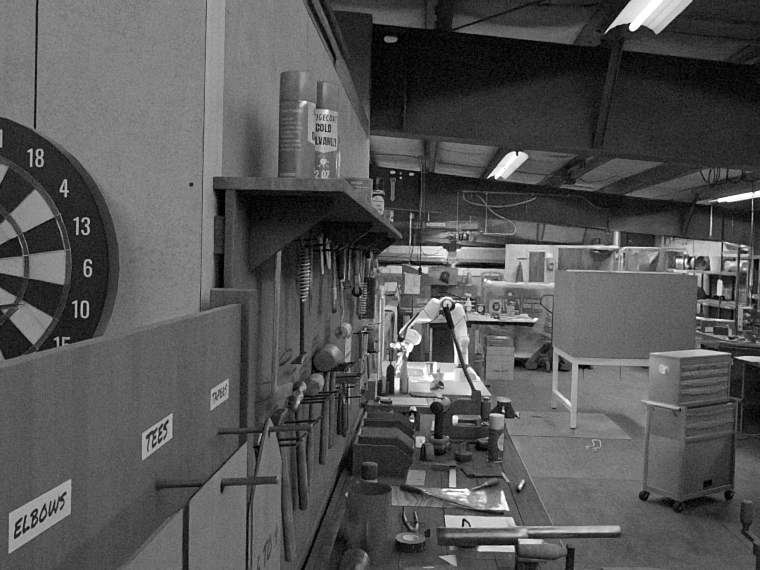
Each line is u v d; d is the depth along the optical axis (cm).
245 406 108.3
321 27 225.7
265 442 94.5
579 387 1034.0
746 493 570.3
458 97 440.4
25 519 49.3
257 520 90.8
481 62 439.0
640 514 518.2
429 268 1064.5
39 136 107.5
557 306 857.0
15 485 48.1
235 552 80.0
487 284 1228.2
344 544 225.5
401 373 466.9
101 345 60.7
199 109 109.9
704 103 432.0
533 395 965.0
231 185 115.0
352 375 242.5
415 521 243.3
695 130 432.8
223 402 99.1
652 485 543.5
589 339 769.6
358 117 354.6
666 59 427.7
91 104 110.8
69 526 55.8
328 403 207.7
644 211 1152.3
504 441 358.1
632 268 1534.3
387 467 295.5
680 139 433.5
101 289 107.7
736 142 431.6
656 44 443.6
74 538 56.6
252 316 109.4
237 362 106.1
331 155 136.4
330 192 115.9
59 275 108.0
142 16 110.0
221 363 97.6
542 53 436.7
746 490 577.9
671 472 529.7
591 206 1157.0
